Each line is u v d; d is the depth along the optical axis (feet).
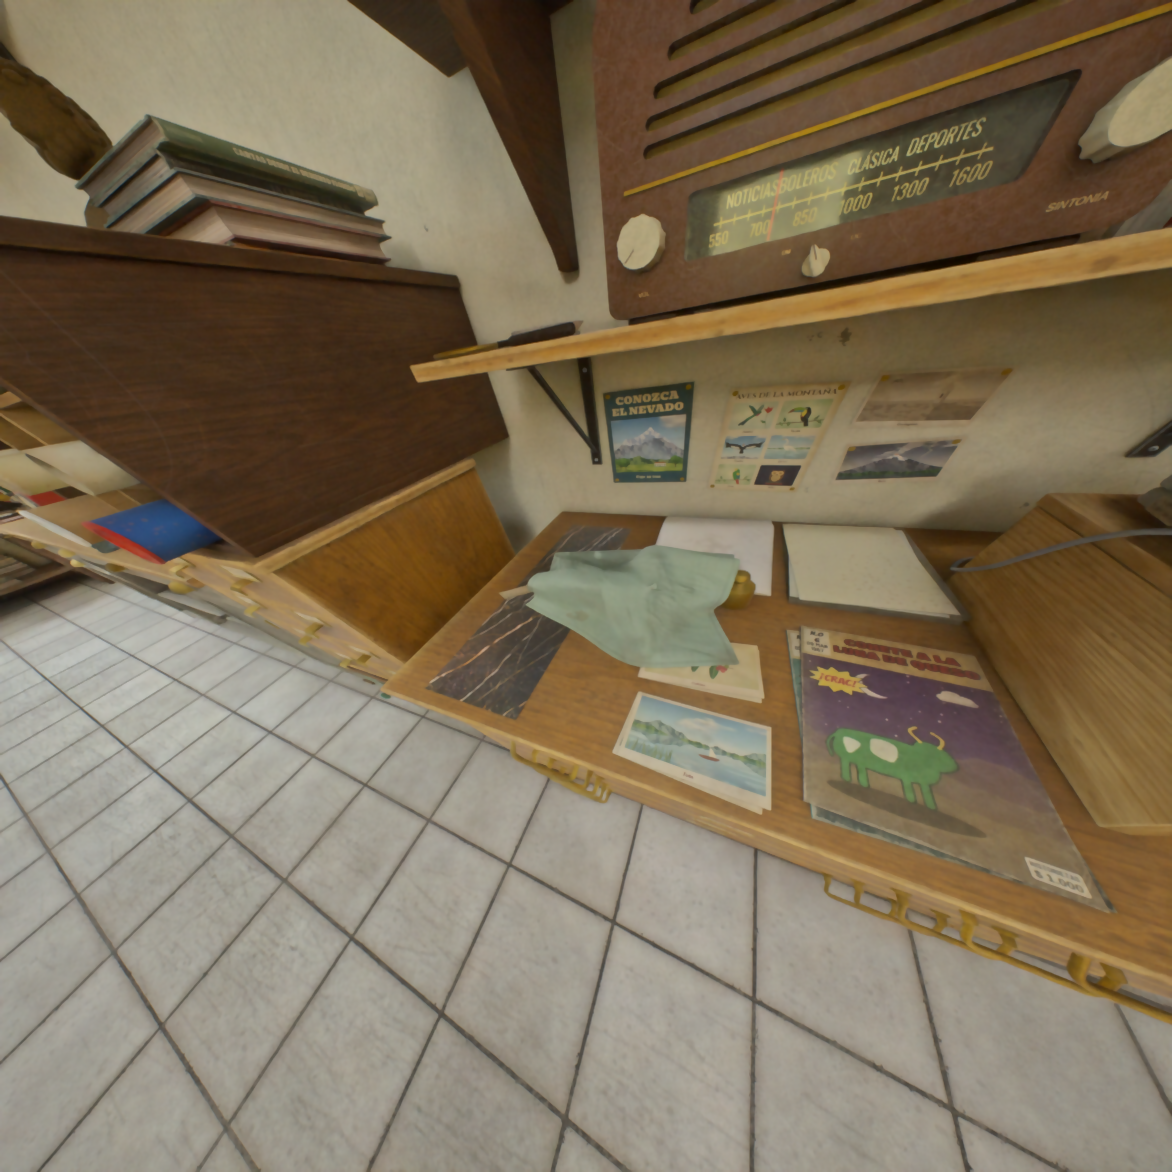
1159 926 0.705
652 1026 2.003
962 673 1.203
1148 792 0.767
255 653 5.482
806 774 1.009
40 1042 2.288
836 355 1.516
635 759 1.120
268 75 1.416
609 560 2.166
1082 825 0.847
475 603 1.990
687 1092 1.815
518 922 2.451
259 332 1.125
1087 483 1.578
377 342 1.483
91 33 1.498
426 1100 1.904
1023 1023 1.846
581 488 2.675
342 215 1.377
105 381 0.875
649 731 1.193
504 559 2.712
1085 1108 1.638
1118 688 0.860
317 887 2.789
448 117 1.339
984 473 1.684
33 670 5.954
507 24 0.944
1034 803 0.882
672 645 1.501
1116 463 1.488
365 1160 1.782
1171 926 0.703
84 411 0.856
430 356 1.741
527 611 1.856
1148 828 0.763
